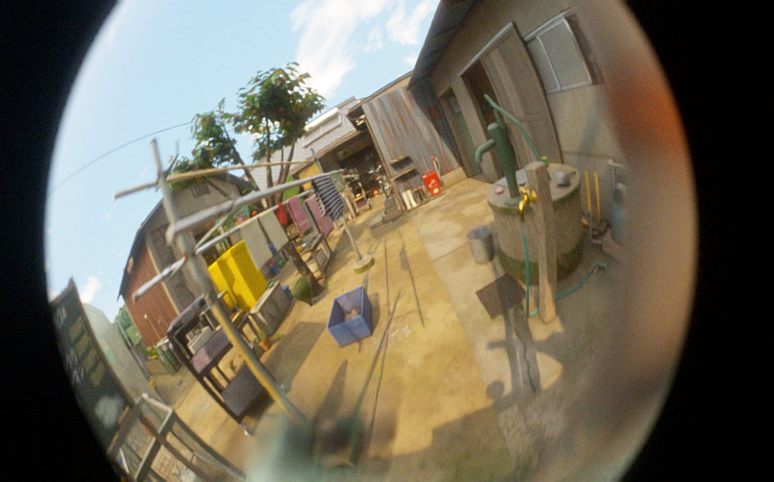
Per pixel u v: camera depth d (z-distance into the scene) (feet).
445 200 13.792
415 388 3.843
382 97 14.532
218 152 8.179
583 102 2.908
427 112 14.687
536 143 6.021
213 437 3.790
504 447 1.846
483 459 1.879
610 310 0.181
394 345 5.310
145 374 10.176
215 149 7.771
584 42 3.897
